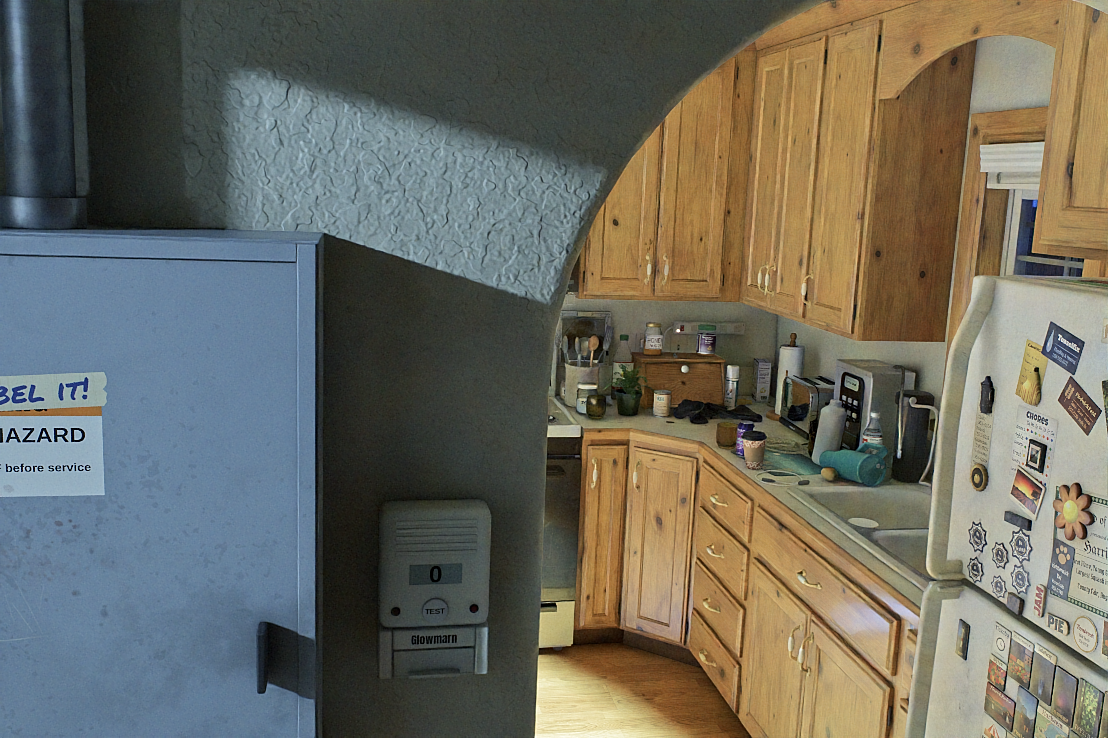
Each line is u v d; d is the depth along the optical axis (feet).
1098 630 5.207
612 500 13.072
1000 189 10.279
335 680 2.721
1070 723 5.389
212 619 2.289
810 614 9.454
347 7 2.433
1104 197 5.801
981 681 6.166
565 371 14.726
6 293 2.090
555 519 12.872
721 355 15.209
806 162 11.836
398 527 2.559
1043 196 6.372
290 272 2.190
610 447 12.952
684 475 12.577
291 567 2.303
